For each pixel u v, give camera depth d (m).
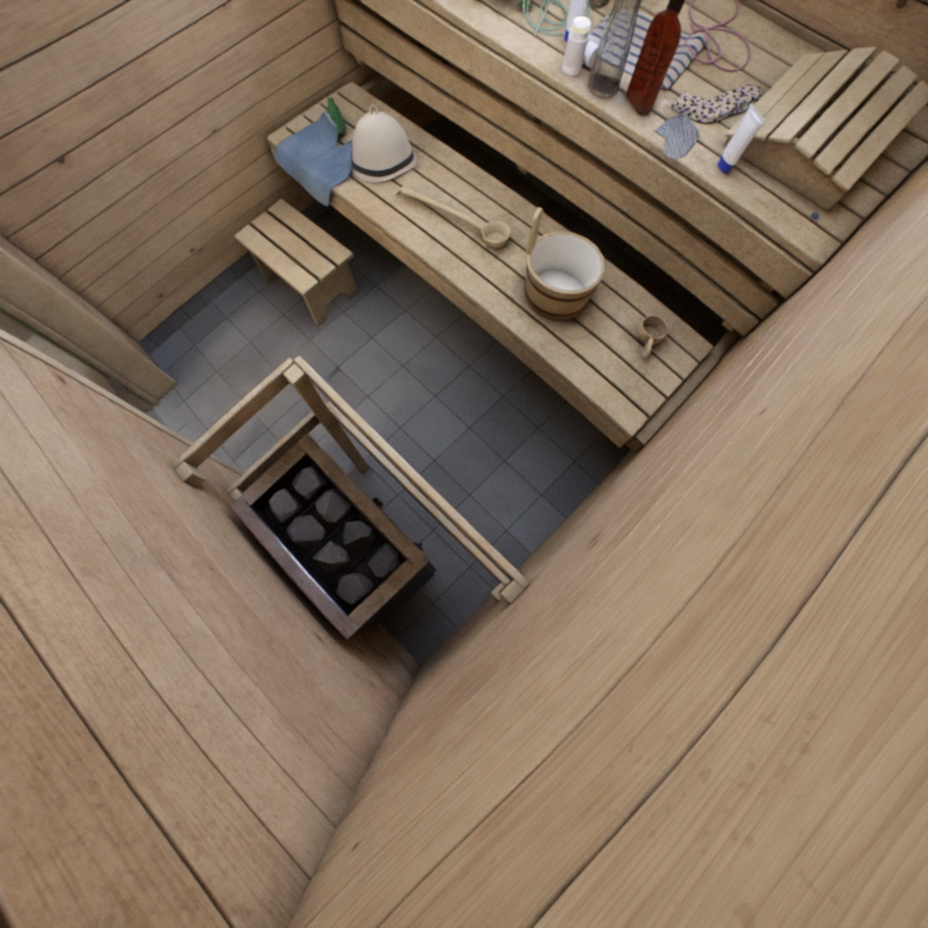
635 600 0.321
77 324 1.431
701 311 2.063
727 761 0.124
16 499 0.440
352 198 1.547
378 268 2.133
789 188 1.008
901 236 0.526
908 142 1.038
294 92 1.620
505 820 0.200
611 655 0.273
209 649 0.547
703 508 0.358
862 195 1.002
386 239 1.561
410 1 1.221
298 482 1.124
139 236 1.597
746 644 0.165
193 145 1.503
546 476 1.890
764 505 0.259
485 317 1.469
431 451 1.918
